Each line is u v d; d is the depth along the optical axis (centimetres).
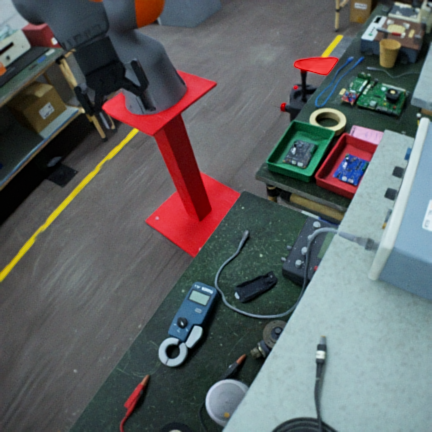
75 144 244.5
